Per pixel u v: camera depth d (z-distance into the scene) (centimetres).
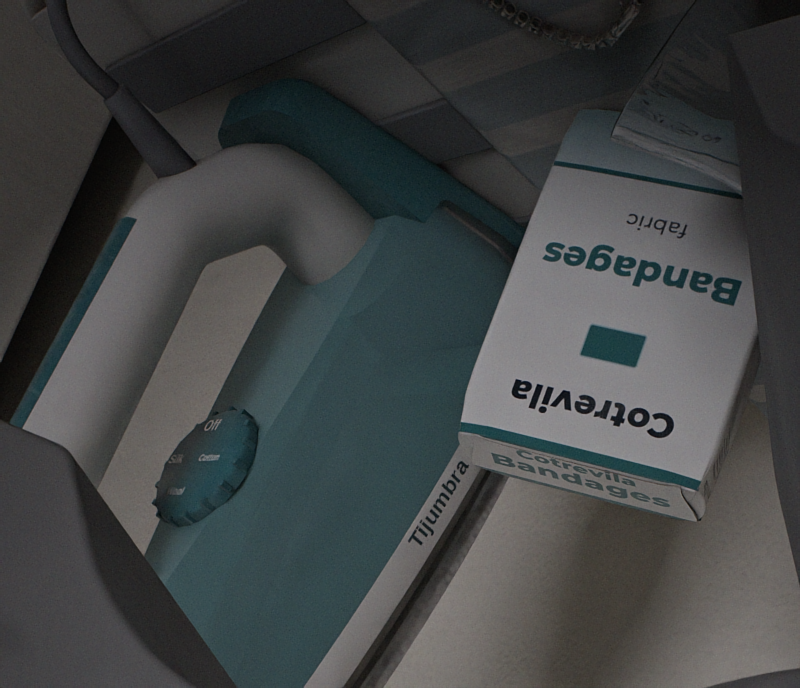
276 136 45.4
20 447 10.3
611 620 70.4
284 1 40.9
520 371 35.7
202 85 47.0
